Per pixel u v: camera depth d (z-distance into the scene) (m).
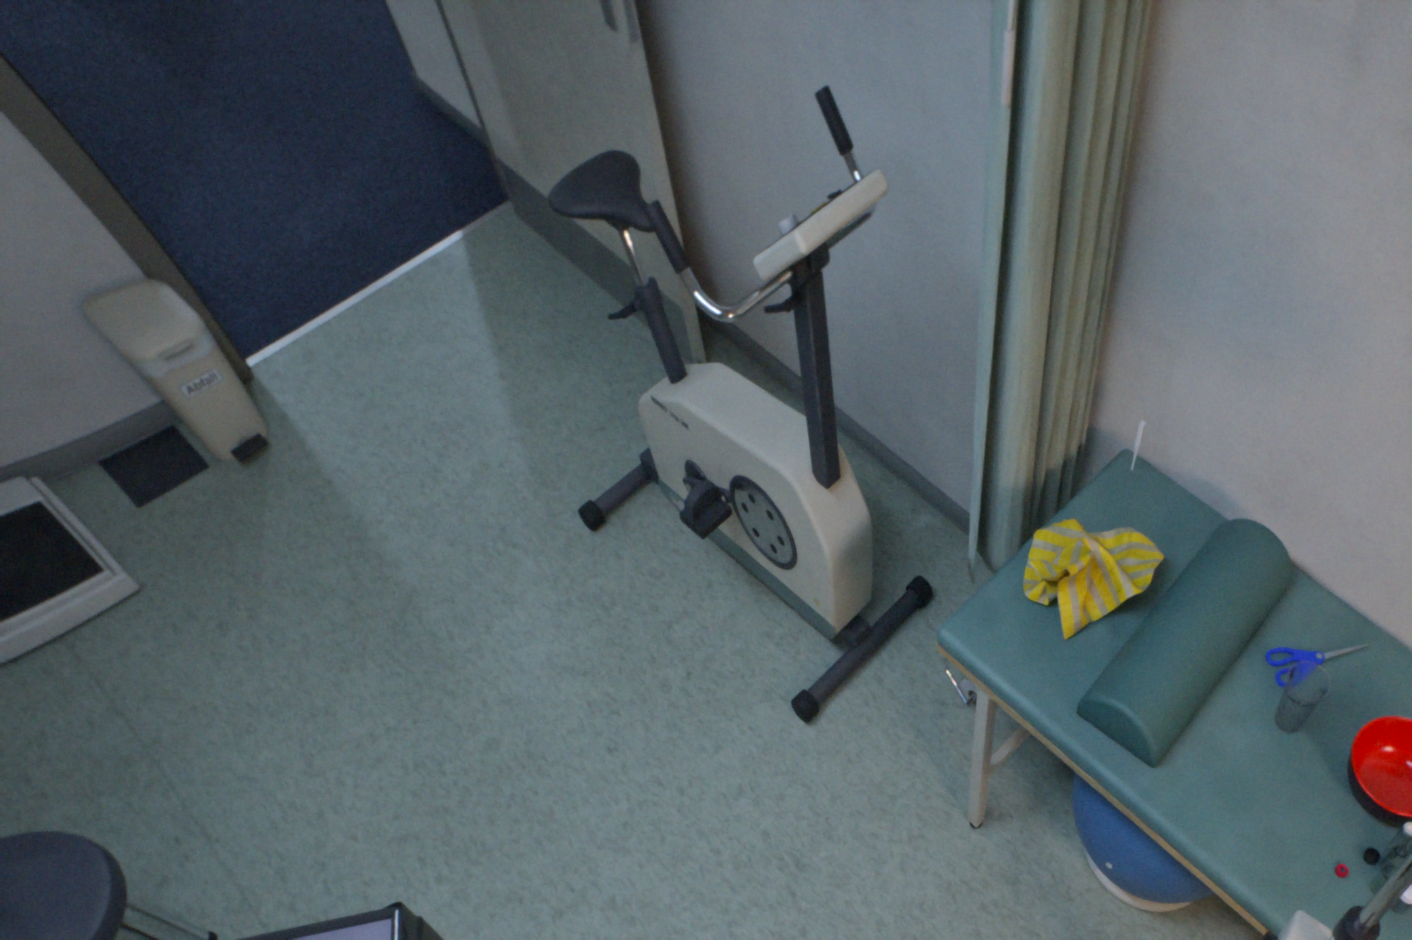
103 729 2.587
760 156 2.555
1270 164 1.596
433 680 2.646
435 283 3.364
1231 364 1.882
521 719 2.590
